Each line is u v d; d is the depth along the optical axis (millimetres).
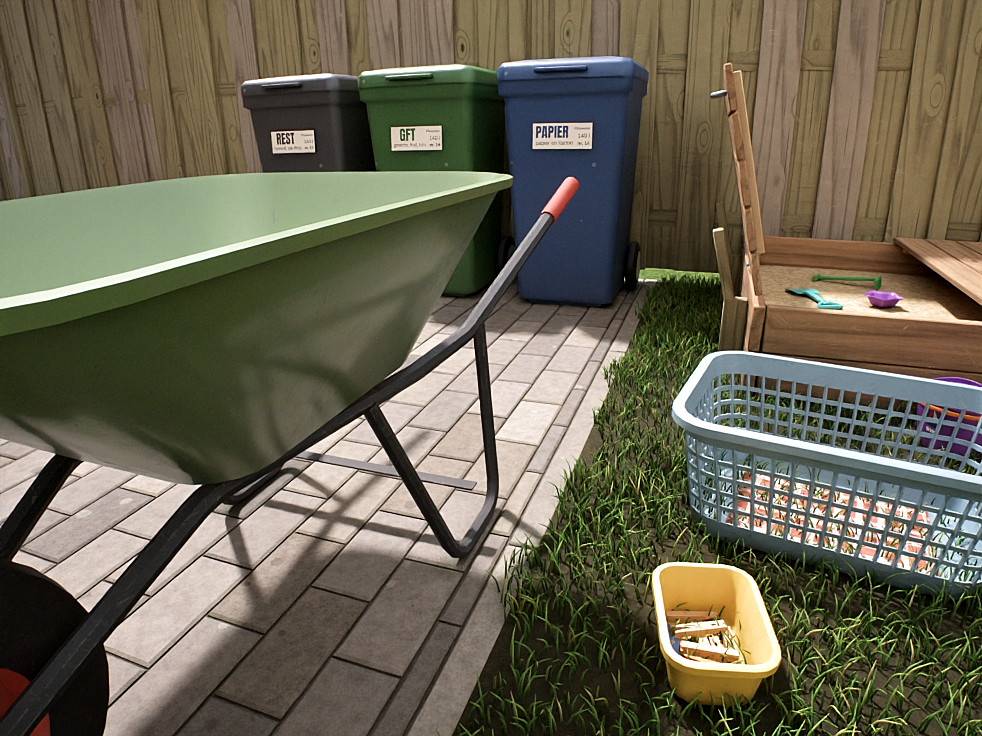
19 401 332
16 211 776
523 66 2074
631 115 2151
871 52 2178
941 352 1392
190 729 714
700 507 1028
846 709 719
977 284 1600
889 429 1117
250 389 497
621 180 2155
